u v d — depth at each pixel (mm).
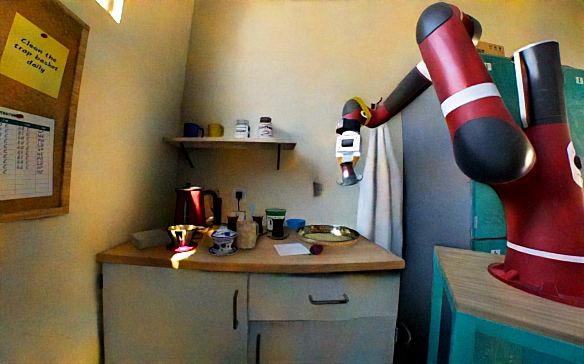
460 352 305
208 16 1158
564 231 318
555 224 328
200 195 880
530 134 377
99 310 554
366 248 693
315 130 1144
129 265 556
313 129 1144
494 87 331
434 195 889
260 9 1173
